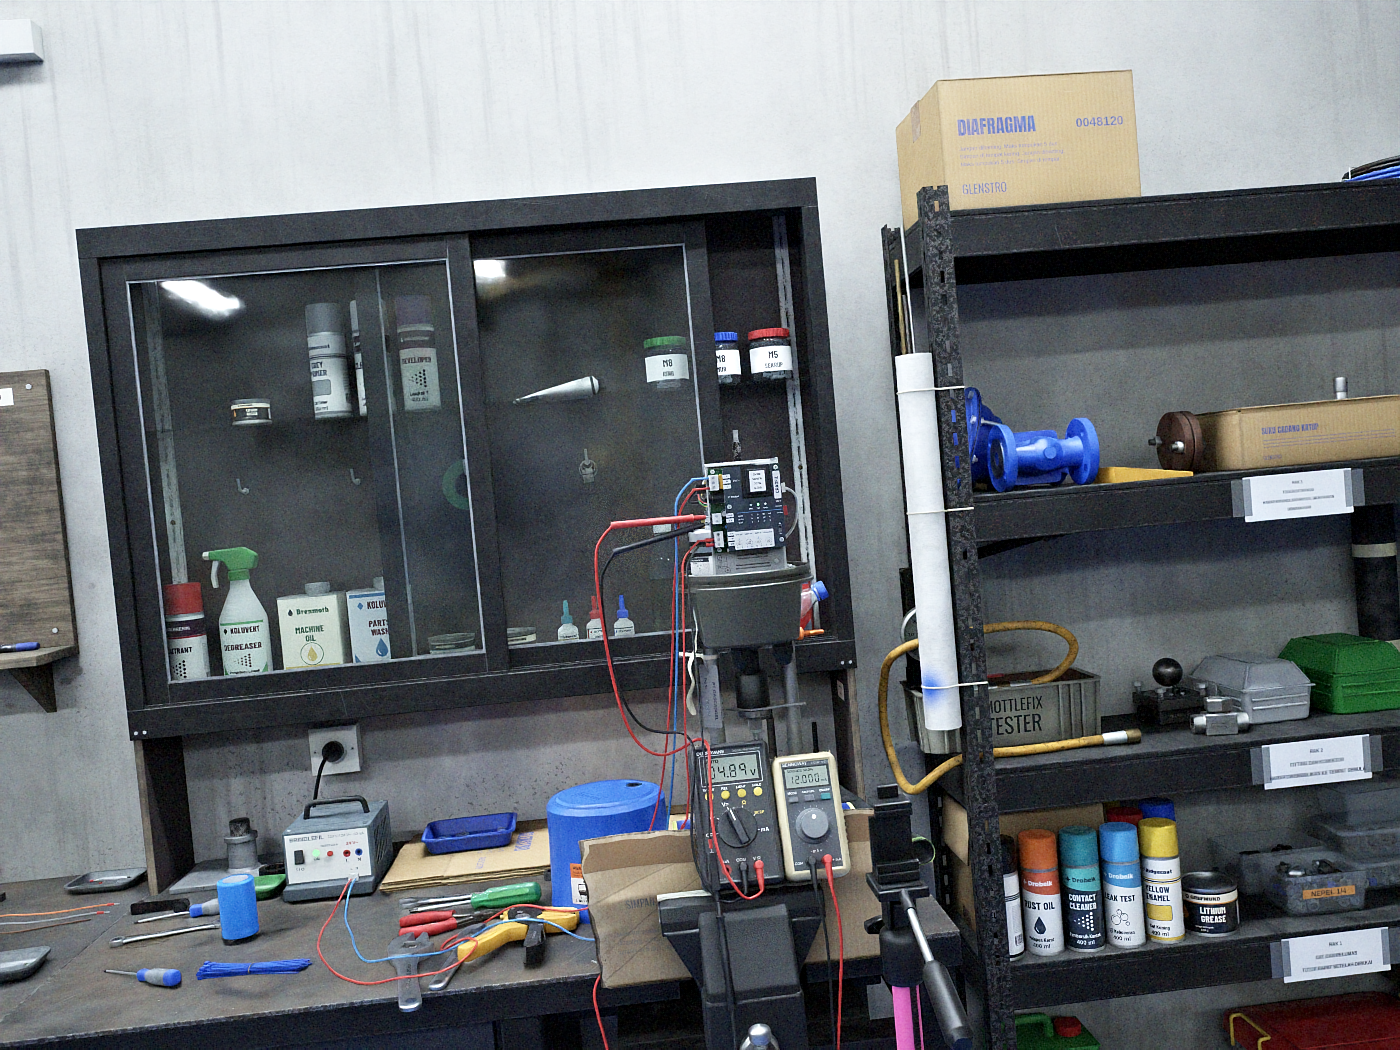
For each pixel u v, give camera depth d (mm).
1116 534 2337
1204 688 2201
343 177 2207
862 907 1495
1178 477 2017
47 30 2161
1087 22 2302
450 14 2213
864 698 2309
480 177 2225
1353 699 2158
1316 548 2368
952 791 2136
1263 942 2051
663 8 2241
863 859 1497
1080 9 2300
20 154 2163
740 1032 1387
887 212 2284
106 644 2200
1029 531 1998
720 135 2256
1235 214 2008
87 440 2187
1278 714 2148
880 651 2309
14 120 2161
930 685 1990
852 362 2288
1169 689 2275
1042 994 2024
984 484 2195
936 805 2314
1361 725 2075
